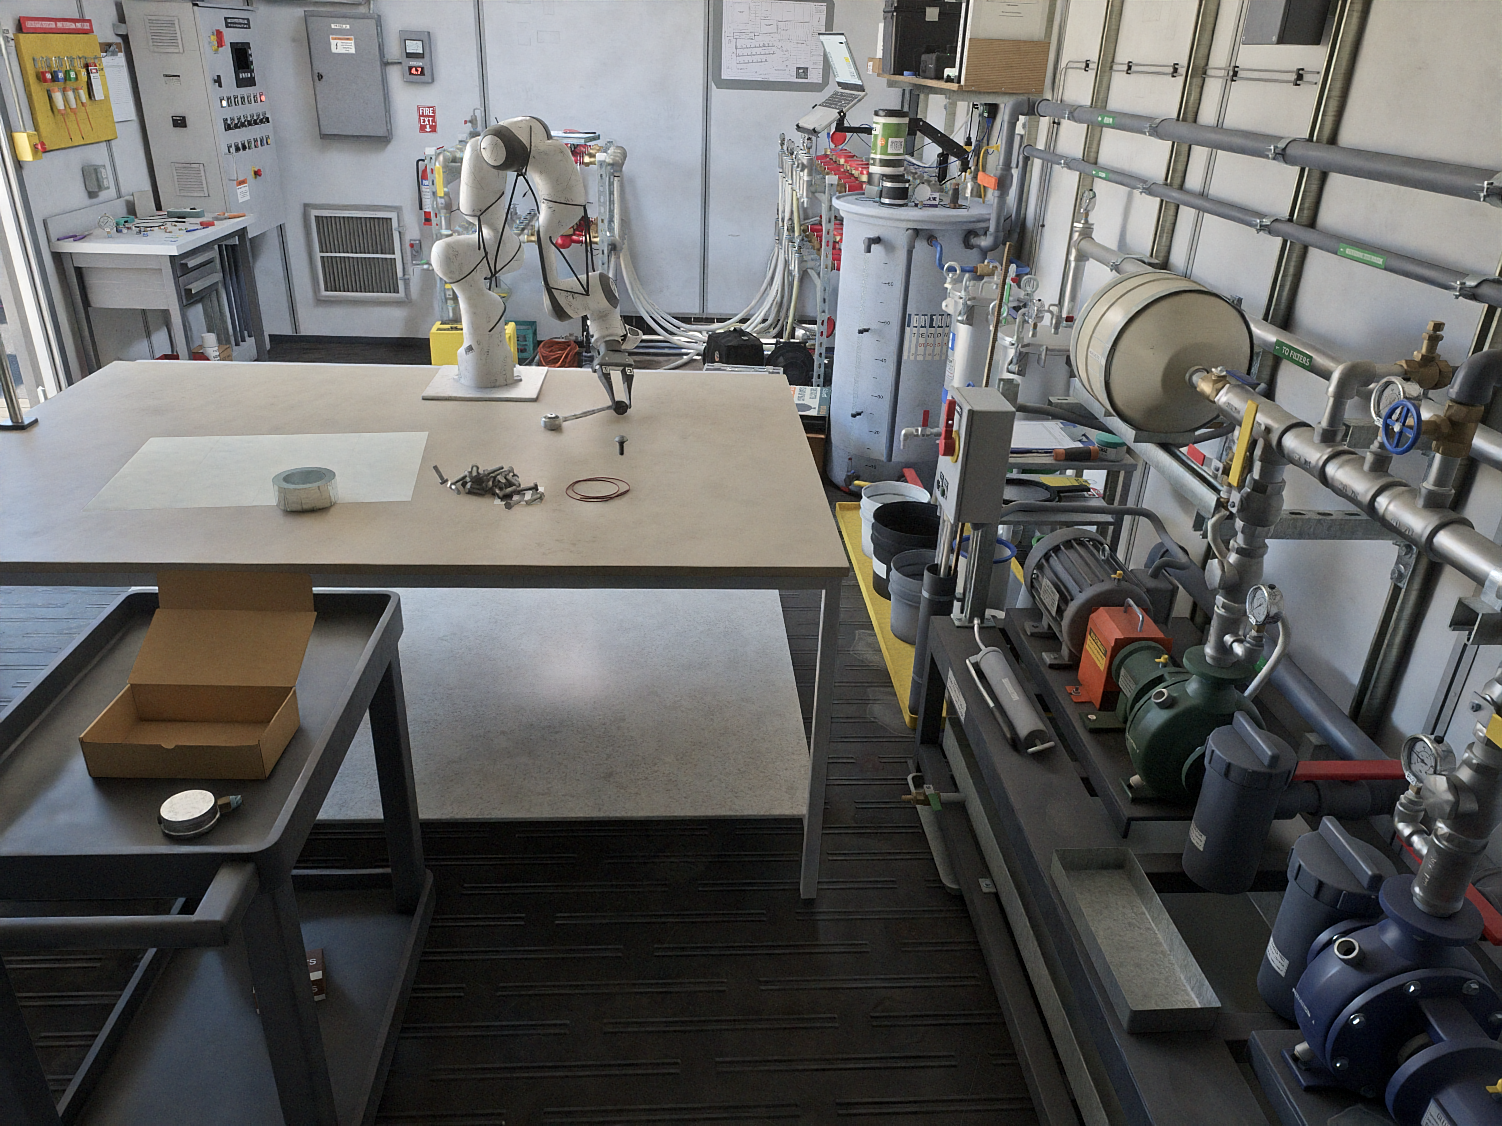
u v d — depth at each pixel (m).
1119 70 3.283
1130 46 3.229
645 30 5.851
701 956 2.235
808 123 4.509
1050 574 2.442
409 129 5.992
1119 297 2.038
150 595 1.811
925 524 3.816
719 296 6.505
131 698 1.525
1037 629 2.494
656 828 2.593
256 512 2.125
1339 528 1.874
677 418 2.760
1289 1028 1.572
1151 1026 1.541
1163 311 1.940
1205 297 1.944
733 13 5.842
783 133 5.973
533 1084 1.946
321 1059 1.479
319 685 1.654
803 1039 2.058
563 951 2.233
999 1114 1.928
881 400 4.328
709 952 2.246
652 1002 2.123
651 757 2.468
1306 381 2.317
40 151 4.190
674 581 2.007
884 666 3.319
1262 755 1.695
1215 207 2.537
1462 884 1.280
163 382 2.866
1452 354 1.882
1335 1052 1.353
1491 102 1.796
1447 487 1.310
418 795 2.313
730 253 6.398
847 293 4.293
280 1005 1.376
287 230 6.184
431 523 2.110
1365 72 2.126
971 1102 1.948
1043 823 1.962
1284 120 2.408
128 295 4.526
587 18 5.808
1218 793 1.746
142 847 1.250
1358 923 1.448
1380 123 2.079
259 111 5.618
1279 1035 1.491
